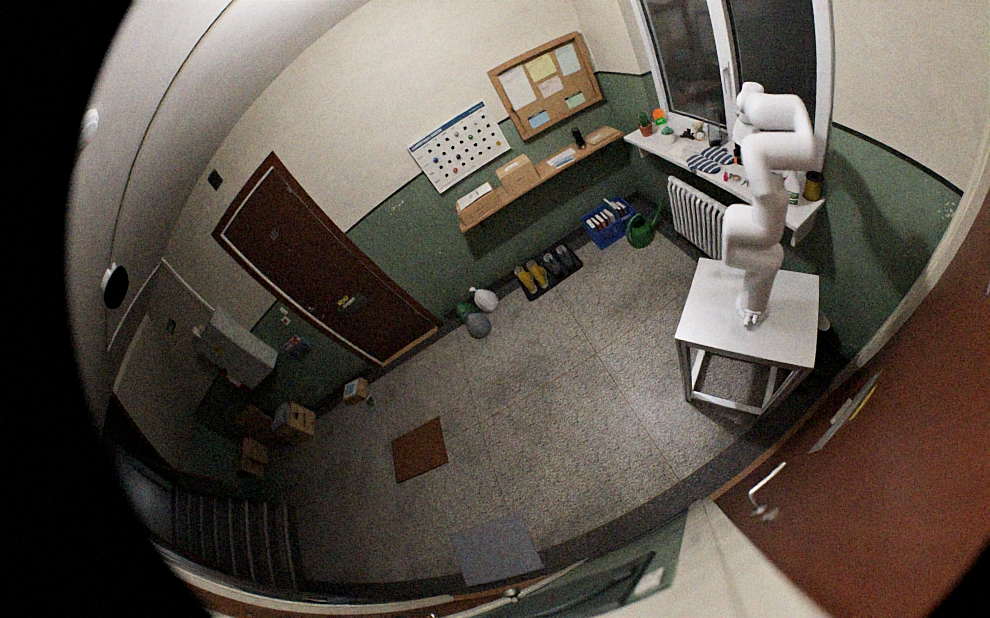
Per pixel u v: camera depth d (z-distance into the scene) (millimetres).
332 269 1940
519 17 1566
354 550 1273
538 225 2574
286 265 1711
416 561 1206
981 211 225
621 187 2724
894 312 690
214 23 241
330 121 1407
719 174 1279
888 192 638
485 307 2513
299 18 699
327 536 1370
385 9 1186
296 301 1890
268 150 1253
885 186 641
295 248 1697
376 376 2571
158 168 396
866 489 163
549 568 1084
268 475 2002
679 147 1540
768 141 509
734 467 1175
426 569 1157
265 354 1799
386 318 2413
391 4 1184
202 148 766
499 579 1064
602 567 677
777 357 749
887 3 282
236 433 2044
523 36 1656
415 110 1648
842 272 1021
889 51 379
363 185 1741
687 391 1362
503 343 2307
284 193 1469
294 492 1768
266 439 2233
